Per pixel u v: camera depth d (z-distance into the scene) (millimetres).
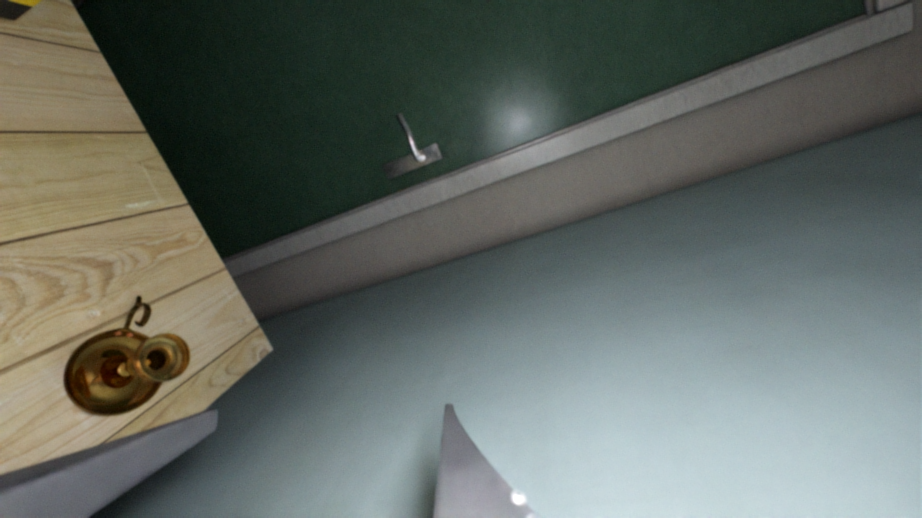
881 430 243
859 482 222
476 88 885
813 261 436
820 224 506
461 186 953
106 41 983
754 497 235
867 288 365
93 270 392
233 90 976
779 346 338
